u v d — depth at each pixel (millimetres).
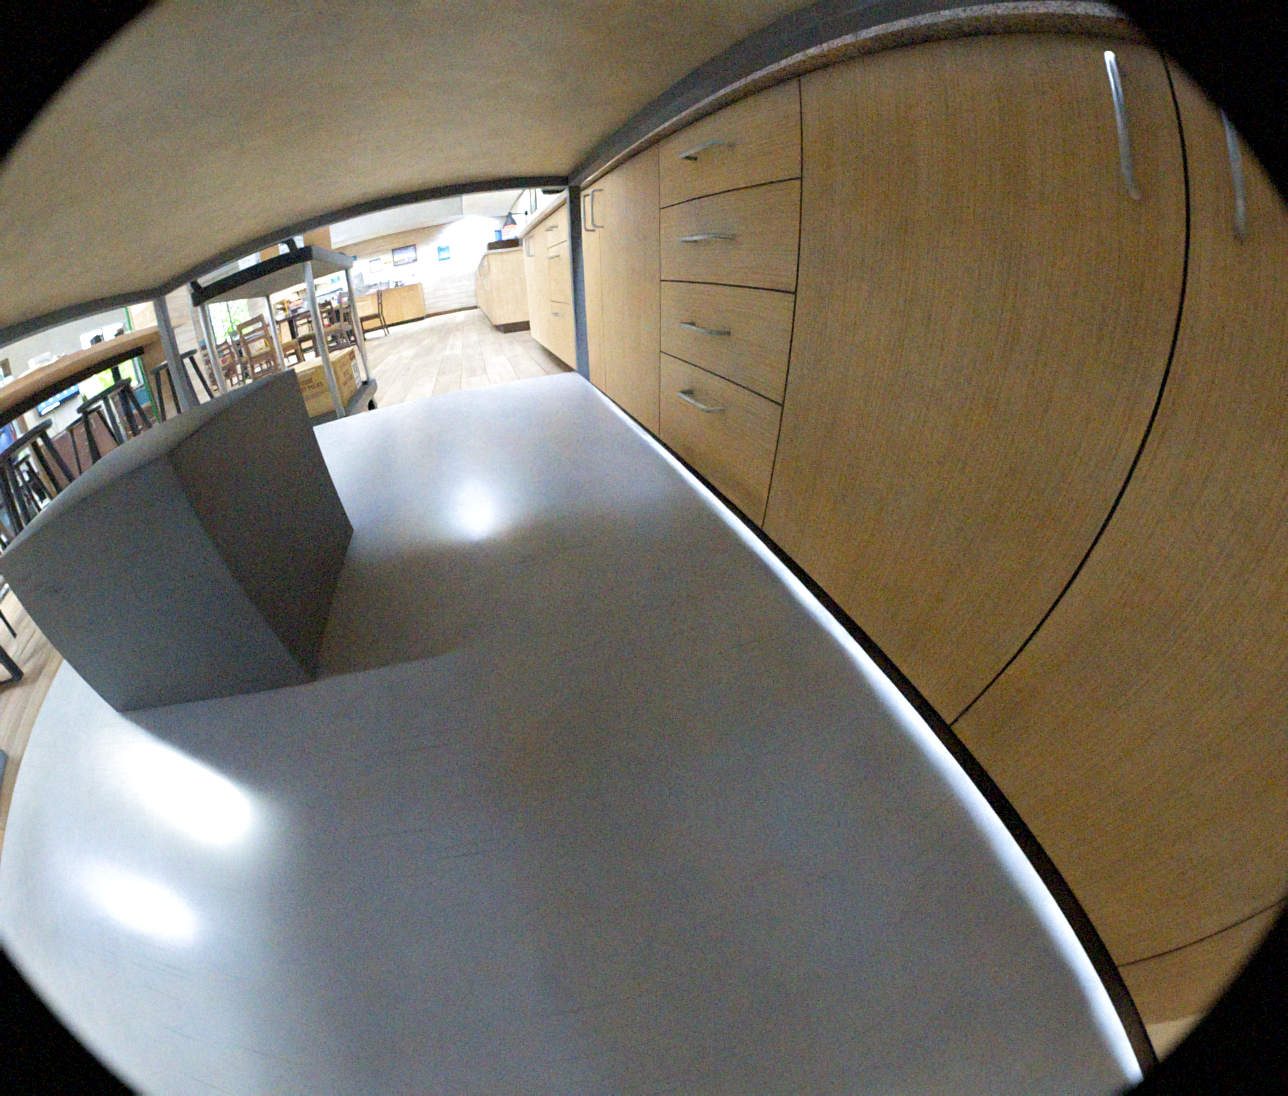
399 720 310
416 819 242
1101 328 155
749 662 360
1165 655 148
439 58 184
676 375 888
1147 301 105
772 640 379
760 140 384
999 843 189
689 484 617
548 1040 122
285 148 255
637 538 511
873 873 200
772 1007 136
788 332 522
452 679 348
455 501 597
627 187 791
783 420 599
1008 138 127
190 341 1642
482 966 161
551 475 650
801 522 626
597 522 541
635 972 164
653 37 193
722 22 155
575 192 841
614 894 208
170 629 235
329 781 255
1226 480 85
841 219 352
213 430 226
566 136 511
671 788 270
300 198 473
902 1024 101
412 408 1021
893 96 188
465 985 148
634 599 428
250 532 276
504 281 3402
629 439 758
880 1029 104
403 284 6872
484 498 600
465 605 423
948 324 297
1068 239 142
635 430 794
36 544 118
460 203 6065
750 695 332
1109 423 178
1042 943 106
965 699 376
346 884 190
